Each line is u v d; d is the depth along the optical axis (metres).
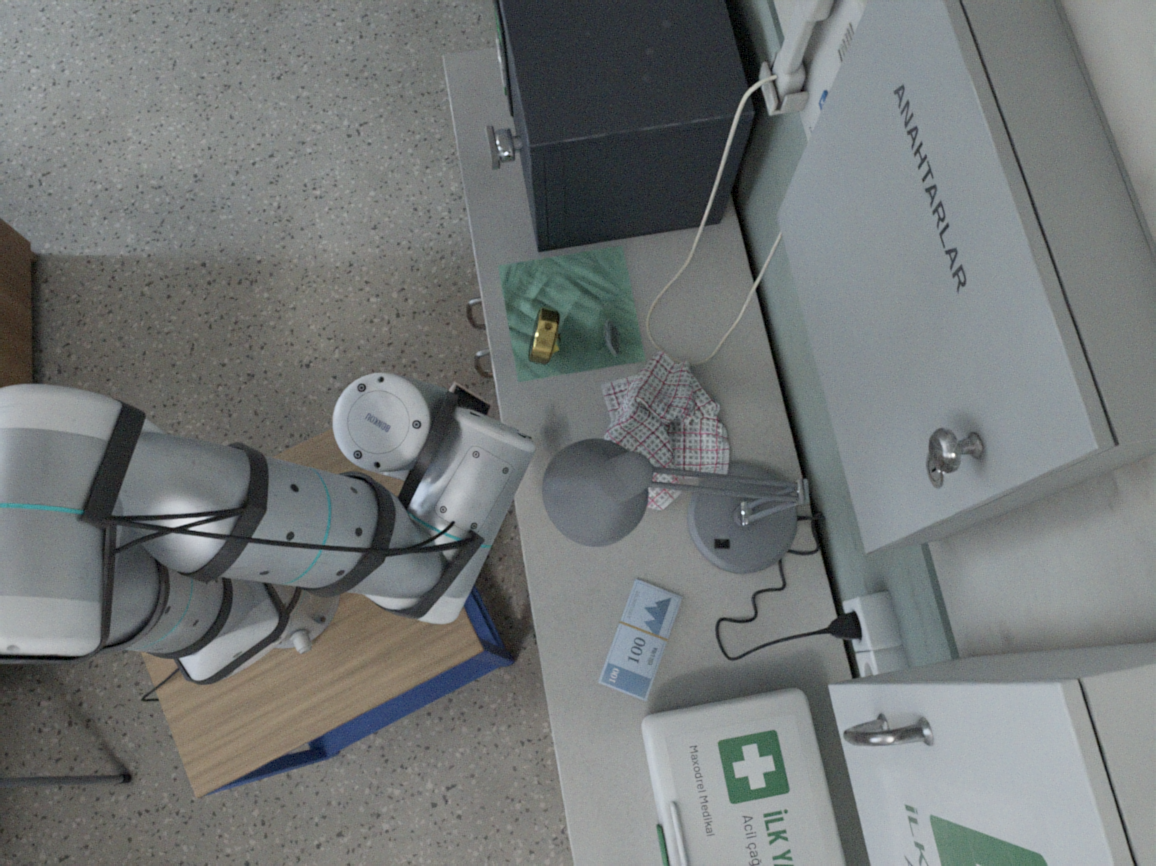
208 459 0.689
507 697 2.056
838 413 0.957
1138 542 0.625
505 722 2.041
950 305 0.671
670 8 1.224
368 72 2.496
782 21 1.149
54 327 2.286
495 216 1.470
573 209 1.340
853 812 1.233
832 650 1.291
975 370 0.651
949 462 0.654
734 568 1.301
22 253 2.229
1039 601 0.770
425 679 1.341
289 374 2.258
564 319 1.422
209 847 1.964
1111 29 0.564
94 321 2.291
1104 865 0.461
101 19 2.537
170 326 2.290
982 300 0.624
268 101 2.469
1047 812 0.512
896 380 0.793
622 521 1.104
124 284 2.319
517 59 1.200
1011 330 0.594
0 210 2.373
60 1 2.553
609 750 1.252
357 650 1.351
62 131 2.439
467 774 2.011
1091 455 0.544
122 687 2.053
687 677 1.279
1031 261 0.558
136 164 2.413
